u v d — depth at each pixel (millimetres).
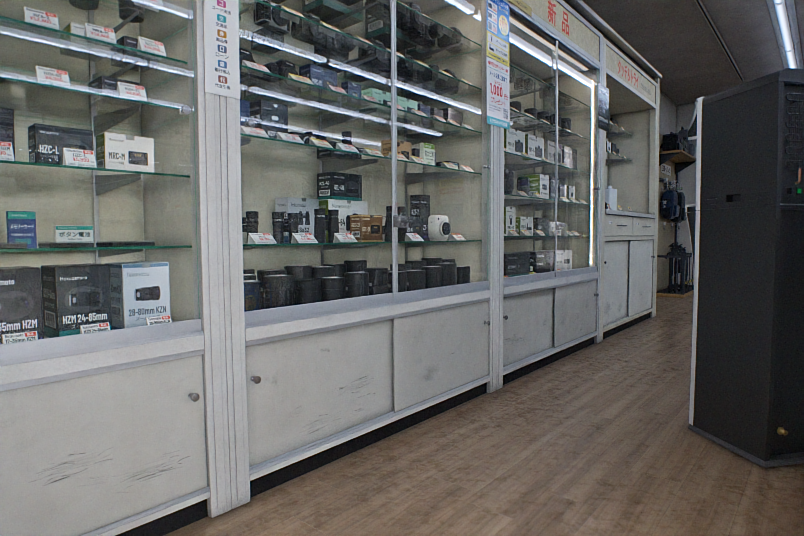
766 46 4721
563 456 1713
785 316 1598
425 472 1608
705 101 1822
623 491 1467
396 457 1720
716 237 1784
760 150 1591
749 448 1647
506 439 1865
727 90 1729
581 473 1586
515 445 1810
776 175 1535
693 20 4173
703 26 4291
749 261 1644
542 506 1393
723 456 1684
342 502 1425
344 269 2061
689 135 2008
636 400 2286
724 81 5840
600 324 3545
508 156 2776
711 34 4462
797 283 1598
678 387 2471
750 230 1637
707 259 1829
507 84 2441
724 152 1739
